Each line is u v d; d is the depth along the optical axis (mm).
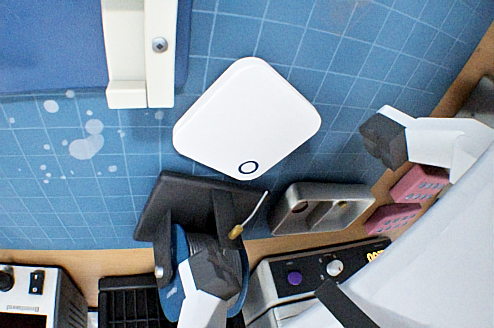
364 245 341
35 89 90
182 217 181
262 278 294
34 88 89
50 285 204
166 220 168
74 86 94
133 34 64
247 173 160
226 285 93
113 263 247
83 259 229
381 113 97
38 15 70
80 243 202
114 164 144
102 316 232
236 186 173
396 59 131
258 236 259
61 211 164
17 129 109
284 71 124
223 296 96
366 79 138
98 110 116
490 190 51
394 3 105
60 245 198
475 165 58
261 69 109
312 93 138
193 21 97
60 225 176
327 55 122
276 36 109
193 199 168
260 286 301
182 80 106
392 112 94
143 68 73
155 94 74
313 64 124
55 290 204
